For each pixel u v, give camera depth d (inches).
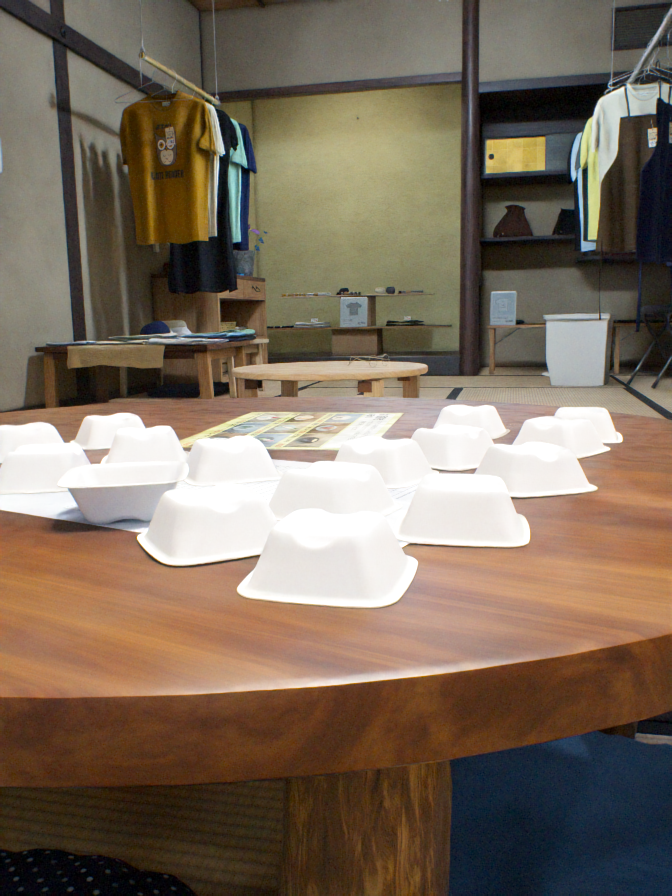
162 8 198.96
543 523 16.71
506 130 230.14
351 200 258.48
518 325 221.48
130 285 185.47
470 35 207.05
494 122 230.48
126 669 10.09
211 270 174.58
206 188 158.67
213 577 13.64
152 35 193.86
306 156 259.21
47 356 147.88
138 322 189.78
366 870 12.78
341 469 18.24
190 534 14.49
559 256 247.58
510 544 15.12
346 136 255.39
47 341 152.85
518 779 25.81
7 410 140.73
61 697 9.53
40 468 20.69
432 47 210.72
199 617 11.81
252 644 10.80
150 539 15.55
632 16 199.10
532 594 12.50
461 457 22.71
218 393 175.95
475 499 15.37
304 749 9.80
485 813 24.27
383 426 31.65
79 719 9.52
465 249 216.57
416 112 249.51
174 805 28.16
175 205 160.03
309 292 266.62
